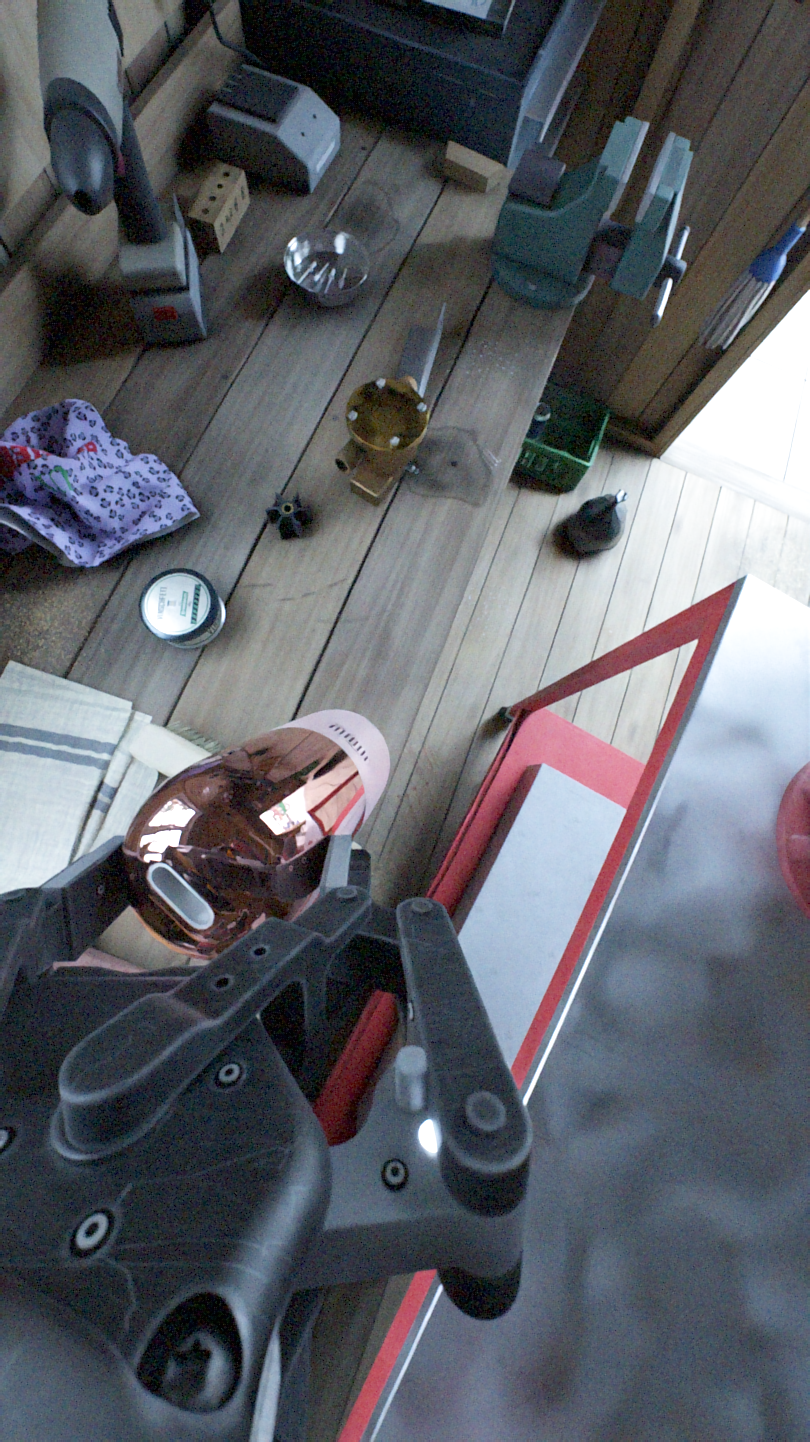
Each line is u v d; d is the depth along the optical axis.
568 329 1.370
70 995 0.076
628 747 1.403
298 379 0.541
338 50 0.593
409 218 0.599
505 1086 0.060
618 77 0.884
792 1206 0.381
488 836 1.109
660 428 1.521
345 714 0.251
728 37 0.788
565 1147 0.378
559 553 1.506
